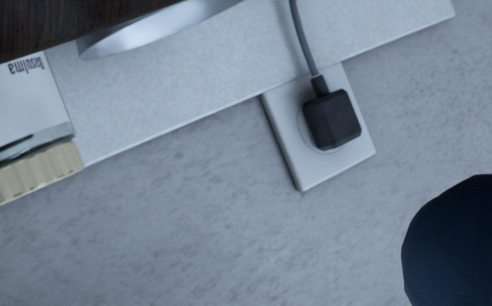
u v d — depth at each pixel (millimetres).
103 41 477
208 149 561
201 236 548
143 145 535
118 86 518
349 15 634
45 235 488
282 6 599
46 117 358
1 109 341
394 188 649
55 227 493
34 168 349
